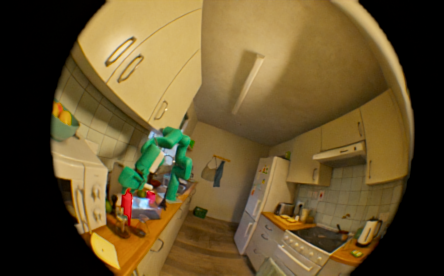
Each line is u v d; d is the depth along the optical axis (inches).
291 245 22.35
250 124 89.86
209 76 52.59
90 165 4.93
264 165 71.55
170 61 19.52
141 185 14.91
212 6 19.01
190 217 79.09
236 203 104.45
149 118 21.07
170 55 18.32
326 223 28.12
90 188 4.06
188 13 13.75
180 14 12.14
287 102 52.30
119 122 20.94
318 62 26.14
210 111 90.09
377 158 12.45
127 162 27.69
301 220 39.69
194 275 18.69
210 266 28.28
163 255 17.30
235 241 57.30
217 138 119.15
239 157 118.13
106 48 4.08
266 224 43.06
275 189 58.02
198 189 101.75
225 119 95.77
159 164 18.44
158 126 25.97
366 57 10.50
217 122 107.50
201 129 118.43
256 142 126.09
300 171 51.15
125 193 10.57
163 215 19.94
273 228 37.04
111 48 4.88
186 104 40.52
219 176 103.84
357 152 19.97
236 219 99.27
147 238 9.48
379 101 12.60
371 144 16.23
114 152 20.60
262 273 18.71
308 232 25.43
